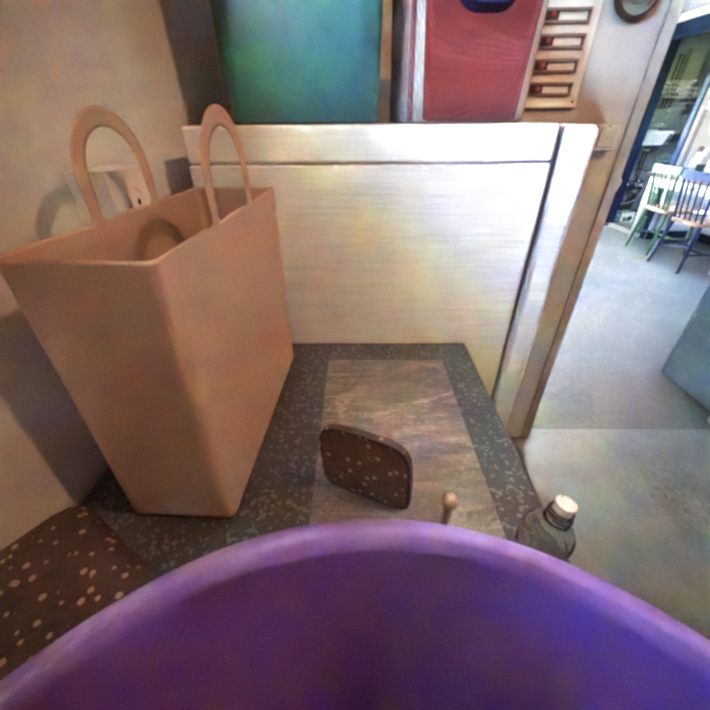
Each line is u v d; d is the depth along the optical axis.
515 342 0.702
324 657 0.146
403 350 0.642
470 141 0.518
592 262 3.745
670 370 2.049
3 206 0.309
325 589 0.129
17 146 0.322
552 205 0.566
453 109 0.566
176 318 0.251
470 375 0.577
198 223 0.496
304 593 0.128
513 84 0.550
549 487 1.451
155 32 0.543
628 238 4.200
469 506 0.379
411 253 0.606
